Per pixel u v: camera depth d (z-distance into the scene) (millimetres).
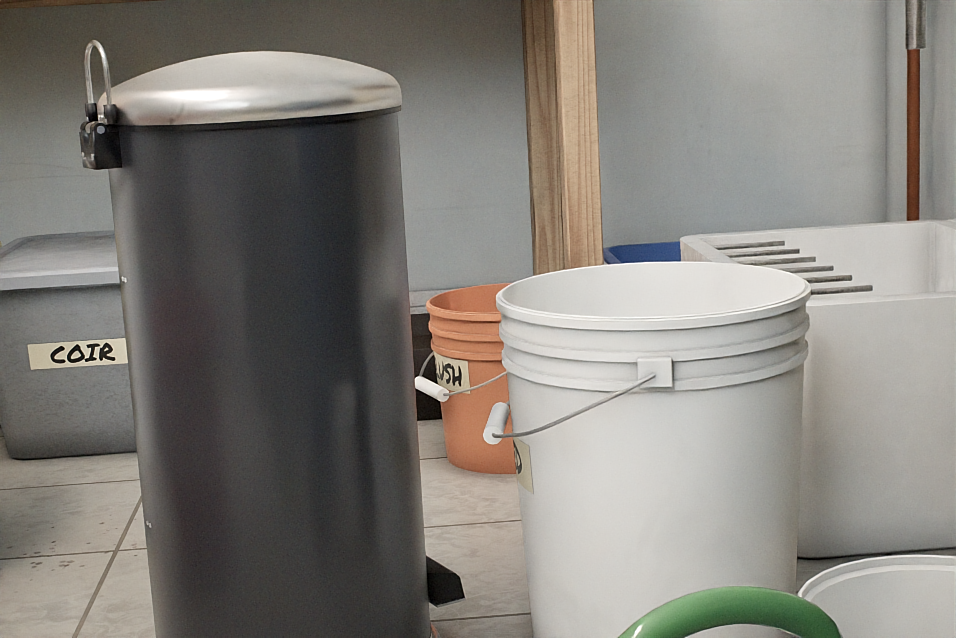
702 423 1323
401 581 1387
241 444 1296
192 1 2715
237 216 1257
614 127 2814
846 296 2215
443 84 2776
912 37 1876
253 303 1271
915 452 1687
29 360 2251
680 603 830
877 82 2834
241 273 1266
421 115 2784
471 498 1996
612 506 1351
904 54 2725
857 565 1206
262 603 1324
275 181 1256
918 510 1702
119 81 2733
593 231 2248
